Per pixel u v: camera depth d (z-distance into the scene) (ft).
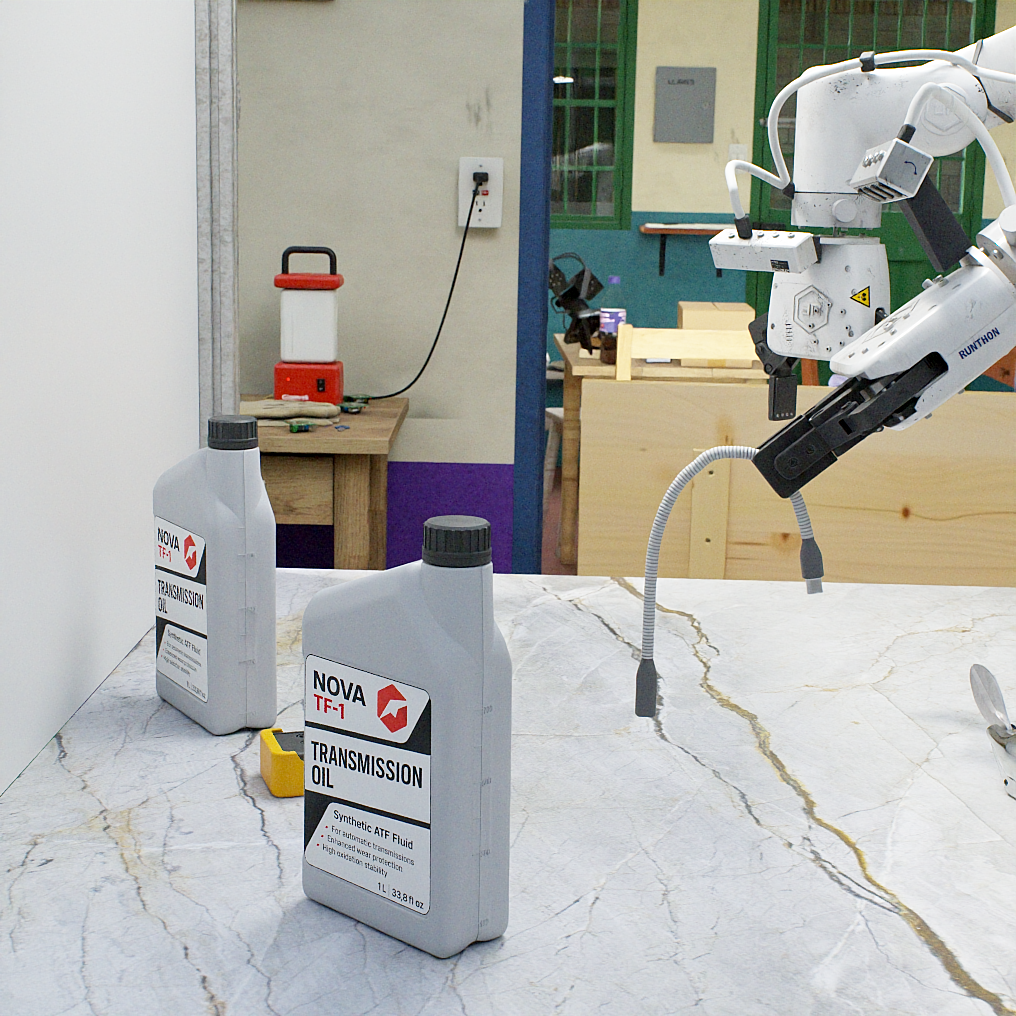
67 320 4.895
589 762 4.754
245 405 9.336
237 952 3.565
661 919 3.766
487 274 10.428
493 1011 3.339
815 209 4.928
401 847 3.577
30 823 4.232
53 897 3.811
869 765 4.779
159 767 4.642
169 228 6.138
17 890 3.844
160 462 6.092
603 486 9.168
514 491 10.653
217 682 4.861
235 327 6.742
